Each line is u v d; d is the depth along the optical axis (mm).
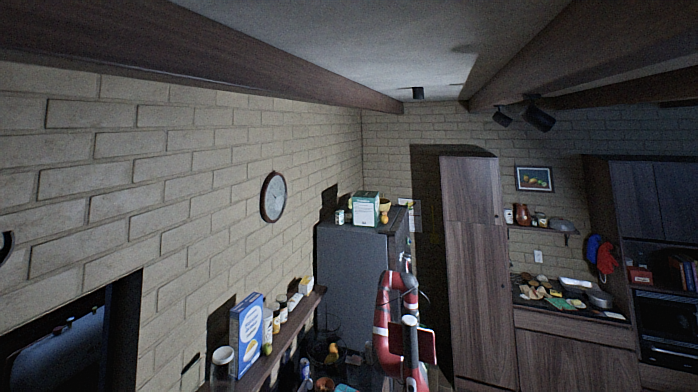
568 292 3130
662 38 414
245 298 1616
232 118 1768
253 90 955
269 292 1998
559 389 2788
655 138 3231
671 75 1732
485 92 2217
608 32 544
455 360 3110
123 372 1173
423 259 3899
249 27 854
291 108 2449
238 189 1770
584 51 640
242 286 1747
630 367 2636
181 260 1370
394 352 1746
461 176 3301
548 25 841
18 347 3031
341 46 1082
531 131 3645
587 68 638
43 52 443
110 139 1118
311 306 2026
